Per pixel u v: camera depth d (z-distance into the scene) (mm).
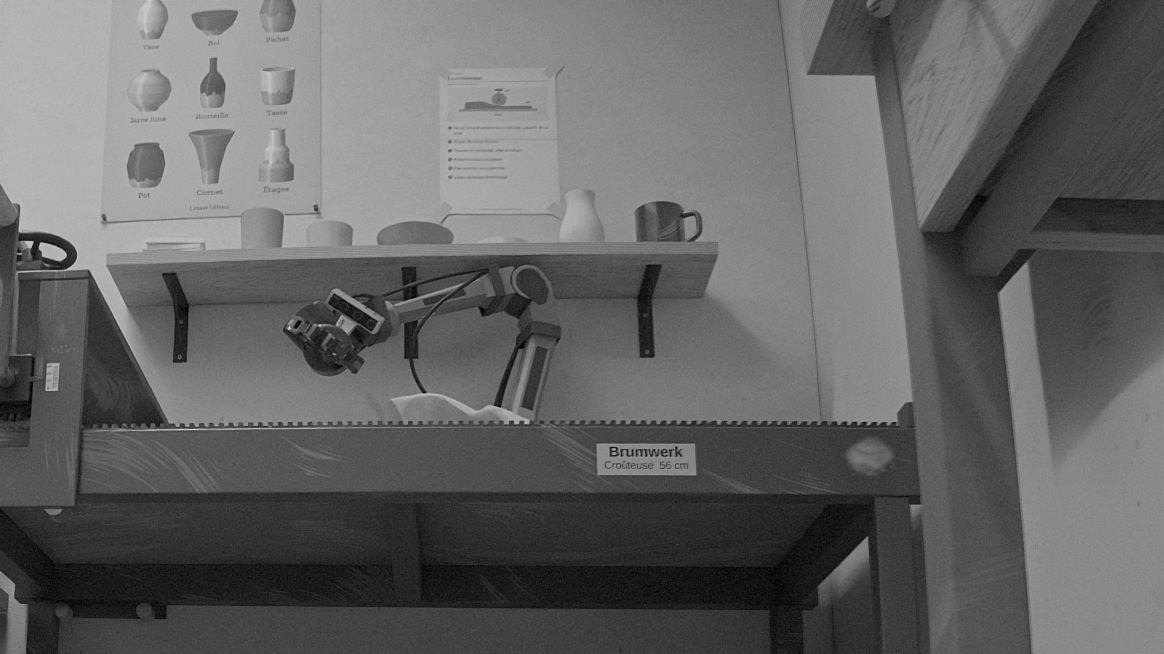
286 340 2673
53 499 1955
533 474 1848
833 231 2327
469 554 2379
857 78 2133
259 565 2521
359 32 2781
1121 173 667
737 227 2546
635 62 2653
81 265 2789
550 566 2419
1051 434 1447
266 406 2654
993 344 710
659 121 2619
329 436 1913
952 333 716
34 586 2498
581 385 2544
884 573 1732
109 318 2145
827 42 798
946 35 664
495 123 2682
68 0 2929
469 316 2613
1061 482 1423
